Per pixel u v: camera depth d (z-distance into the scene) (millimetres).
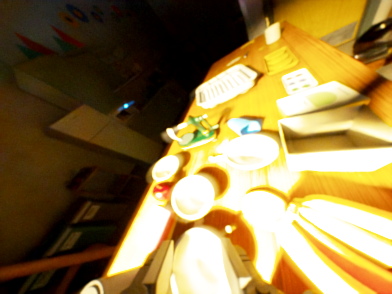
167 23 4200
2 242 1263
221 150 401
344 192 191
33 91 1535
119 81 2277
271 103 417
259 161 286
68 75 1507
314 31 1559
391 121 216
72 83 1524
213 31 4185
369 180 185
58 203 1613
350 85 302
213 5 3624
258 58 745
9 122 1428
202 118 369
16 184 1390
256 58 763
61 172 1686
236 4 3528
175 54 4342
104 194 1680
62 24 1999
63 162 1719
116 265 334
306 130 252
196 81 4303
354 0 1293
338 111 196
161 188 347
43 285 1140
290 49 596
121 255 346
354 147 219
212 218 276
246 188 278
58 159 1686
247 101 505
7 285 1232
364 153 148
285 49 611
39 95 1597
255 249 204
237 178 306
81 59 1857
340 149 228
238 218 247
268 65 605
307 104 266
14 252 1305
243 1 1394
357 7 1331
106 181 2085
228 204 276
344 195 189
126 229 1575
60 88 1427
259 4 1395
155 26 3914
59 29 1956
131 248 343
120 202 2000
